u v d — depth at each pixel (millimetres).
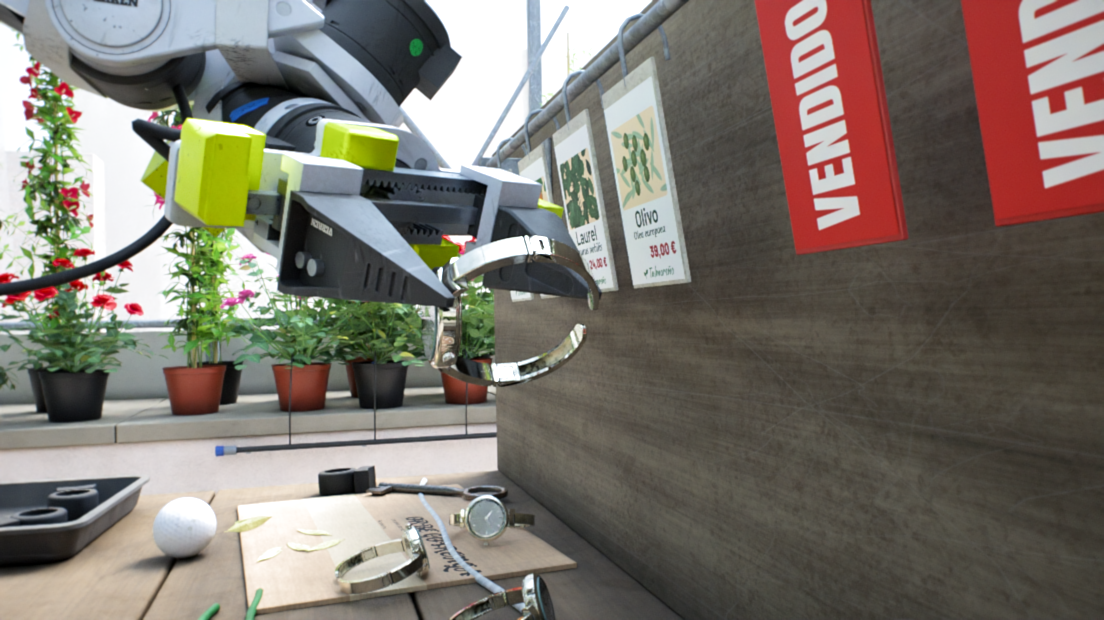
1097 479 211
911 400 277
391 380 2338
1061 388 221
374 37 363
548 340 708
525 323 785
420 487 780
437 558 570
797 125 248
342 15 363
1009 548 239
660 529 482
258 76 370
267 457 2199
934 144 265
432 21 374
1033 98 170
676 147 452
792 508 348
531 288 313
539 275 311
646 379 499
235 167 253
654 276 370
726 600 405
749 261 379
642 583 511
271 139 325
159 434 2112
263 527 666
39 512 648
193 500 597
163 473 2127
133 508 742
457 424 2332
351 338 2337
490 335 2369
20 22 343
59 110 2438
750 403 380
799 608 344
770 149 360
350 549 596
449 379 2419
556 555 572
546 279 308
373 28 363
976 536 250
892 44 283
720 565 411
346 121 304
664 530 477
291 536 636
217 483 2163
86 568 573
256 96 364
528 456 782
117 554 607
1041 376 227
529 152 526
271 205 269
